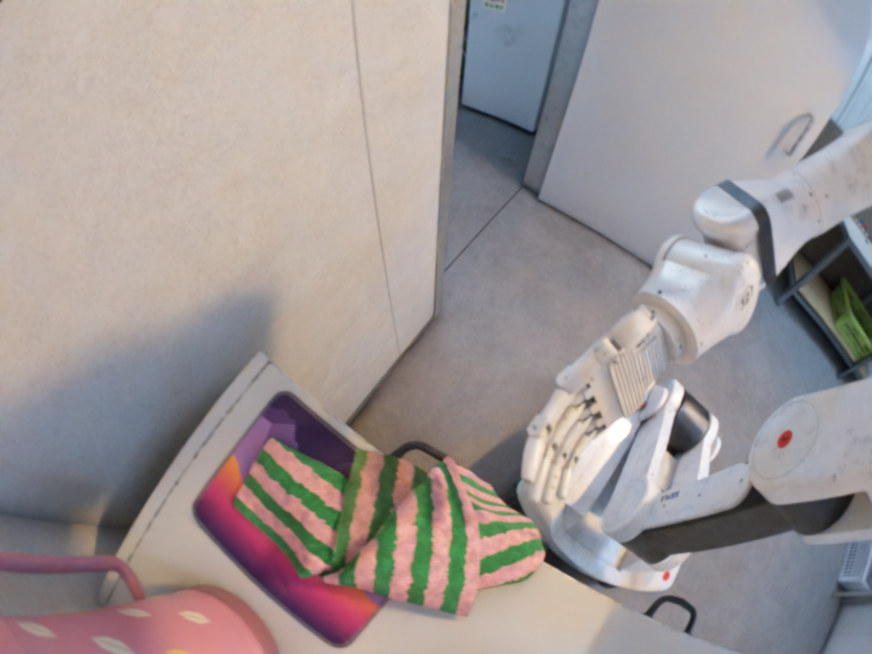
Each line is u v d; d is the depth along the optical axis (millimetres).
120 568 160
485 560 250
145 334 317
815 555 903
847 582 668
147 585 226
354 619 242
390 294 892
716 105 743
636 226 1425
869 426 150
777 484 271
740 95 641
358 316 808
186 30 150
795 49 327
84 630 70
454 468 328
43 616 51
